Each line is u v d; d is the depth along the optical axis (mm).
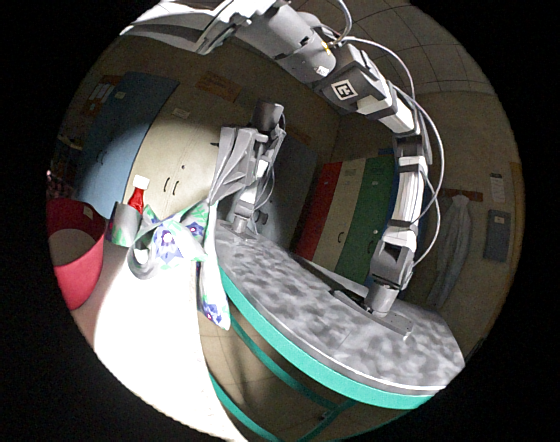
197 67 1165
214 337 672
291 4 502
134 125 707
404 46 557
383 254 224
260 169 587
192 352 66
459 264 537
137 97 629
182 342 70
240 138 196
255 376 452
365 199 1222
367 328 166
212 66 1269
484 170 424
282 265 411
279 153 1499
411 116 192
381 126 1726
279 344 147
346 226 1309
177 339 70
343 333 152
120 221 100
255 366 538
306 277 368
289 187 1608
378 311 198
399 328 144
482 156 427
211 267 169
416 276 926
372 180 1208
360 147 2000
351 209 1321
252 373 471
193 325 100
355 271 1074
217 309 146
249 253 417
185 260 112
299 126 2104
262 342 791
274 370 425
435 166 998
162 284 106
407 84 1117
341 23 669
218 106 1107
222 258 304
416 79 928
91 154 435
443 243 785
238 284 234
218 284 166
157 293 103
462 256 541
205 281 161
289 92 1935
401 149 256
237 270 276
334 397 300
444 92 728
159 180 948
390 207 998
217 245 374
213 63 1260
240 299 223
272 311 178
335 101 162
